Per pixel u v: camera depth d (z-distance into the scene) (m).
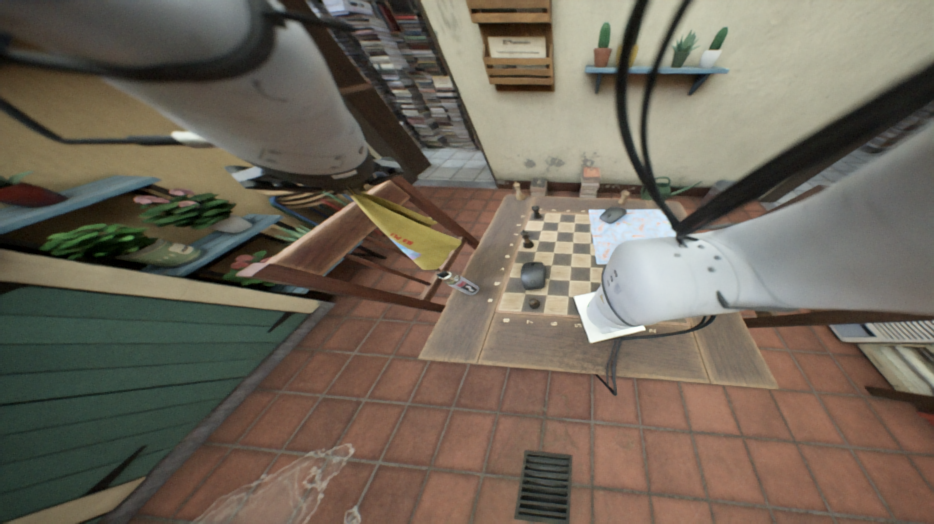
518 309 0.425
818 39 0.909
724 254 0.136
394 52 1.887
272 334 0.882
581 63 1.048
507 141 1.499
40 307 0.489
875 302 0.078
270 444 0.741
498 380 0.878
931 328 0.741
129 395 0.600
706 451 0.727
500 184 1.926
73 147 0.700
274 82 0.076
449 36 0.988
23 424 0.483
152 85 0.066
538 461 0.783
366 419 0.789
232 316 0.772
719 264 0.131
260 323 0.845
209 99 0.073
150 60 0.058
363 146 0.150
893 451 0.727
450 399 0.832
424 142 2.638
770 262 0.113
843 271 0.077
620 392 0.848
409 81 2.079
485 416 0.795
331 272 1.282
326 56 1.324
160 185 0.852
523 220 0.630
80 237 0.586
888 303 0.074
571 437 0.753
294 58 0.078
